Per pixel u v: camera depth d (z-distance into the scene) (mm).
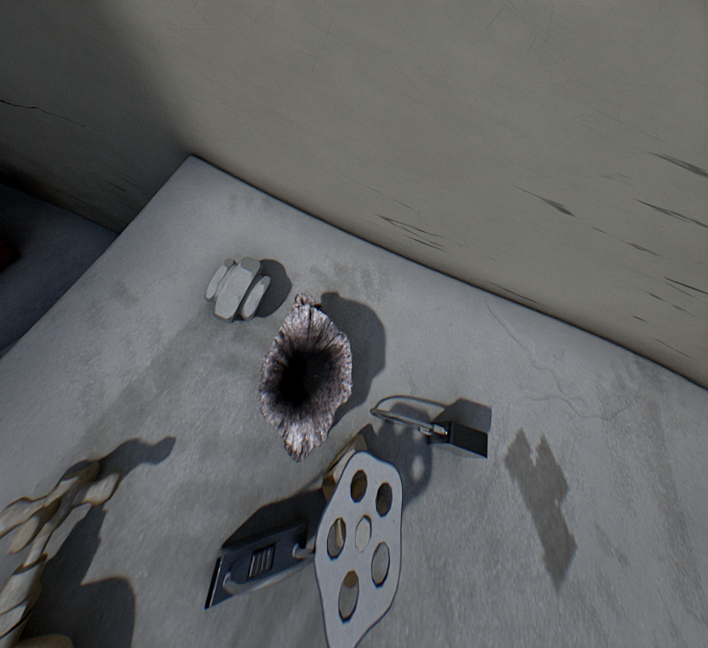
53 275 759
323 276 412
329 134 354
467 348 404
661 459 394
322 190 420
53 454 284
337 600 233
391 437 335
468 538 316
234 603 270
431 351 391
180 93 391
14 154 688
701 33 210
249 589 221
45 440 287
